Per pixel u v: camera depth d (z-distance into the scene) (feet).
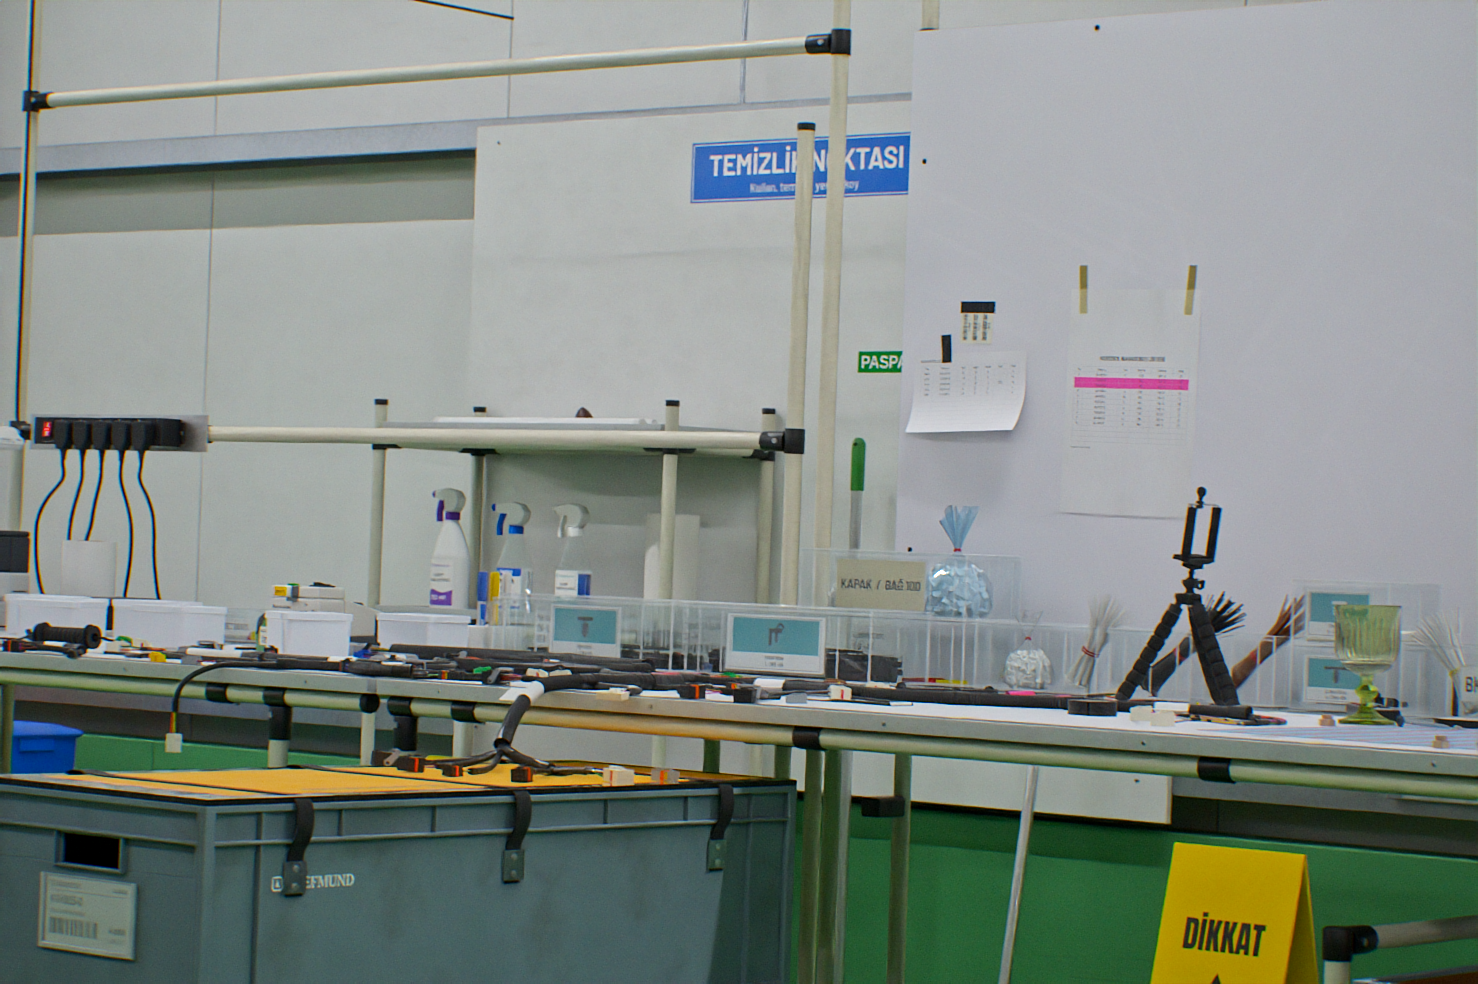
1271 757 13.936
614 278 26.729
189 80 30.555
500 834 14.469
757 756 25.592
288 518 29.617
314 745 29.330
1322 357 17.847
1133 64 18.603
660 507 26.369
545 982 14.672
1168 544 18.362
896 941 19.397
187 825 13.408
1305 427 17.892
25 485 31.676
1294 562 17.902
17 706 31.631
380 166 29.110
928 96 19.410
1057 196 18.866
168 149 29.905
